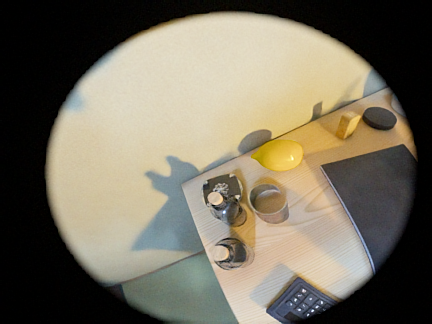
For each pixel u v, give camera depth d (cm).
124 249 48.6
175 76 17.3
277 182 27.6
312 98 28.7
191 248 76.7
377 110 28.7
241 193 27.1
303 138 31.7
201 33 14.6
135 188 29.1
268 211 25.0
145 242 50.2
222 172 31.9
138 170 26.1
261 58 19.3
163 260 76.3
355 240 19.4
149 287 84.6
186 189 31.8
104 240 39.3
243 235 23.9
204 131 25.3
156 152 24.8
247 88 22.2
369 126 29.1
